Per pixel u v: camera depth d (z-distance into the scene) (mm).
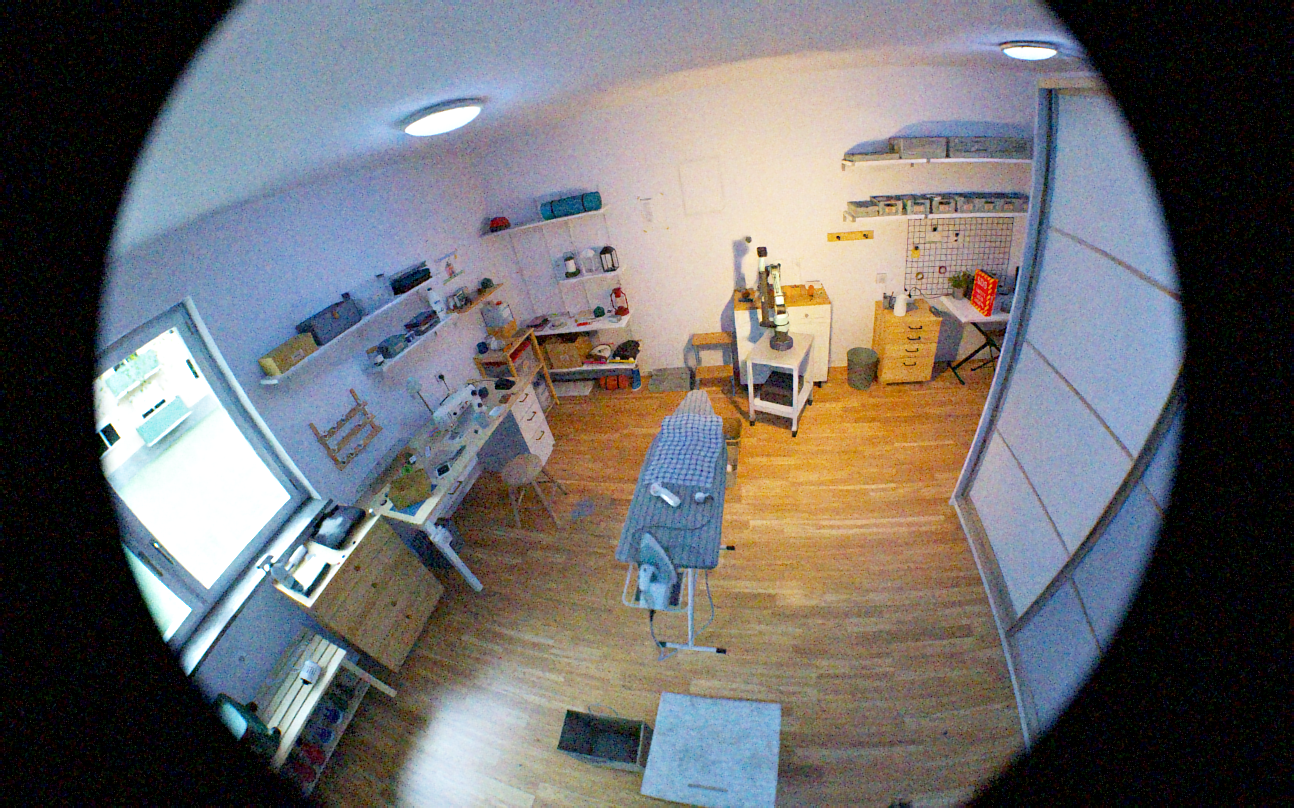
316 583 1461
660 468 1714
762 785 838
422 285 2486
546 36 913
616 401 3799
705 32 1163
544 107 2108
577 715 1333
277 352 1563
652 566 1129
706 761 937
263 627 1385
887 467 2432
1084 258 959
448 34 703
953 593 1609
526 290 3865
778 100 2517
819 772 1142
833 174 2701
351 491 2076
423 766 1340
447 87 1118
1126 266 760
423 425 2703
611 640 1872
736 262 3264
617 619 1973
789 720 1365
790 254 3117
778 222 3003
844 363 3503
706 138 2786
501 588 2252
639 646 1820
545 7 714
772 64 1962
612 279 3611
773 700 1459
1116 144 687
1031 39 1033
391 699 1651
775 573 2017
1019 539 1372
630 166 3028
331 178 1944
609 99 2400
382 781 1249
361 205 2199
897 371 2998
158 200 717
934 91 2172
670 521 1461
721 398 3504
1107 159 745
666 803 1163
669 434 1897
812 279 3181
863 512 2197
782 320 2661
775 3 905
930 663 1373
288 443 1724
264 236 1597
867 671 1447
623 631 1907
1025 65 1658
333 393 2022
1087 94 734
